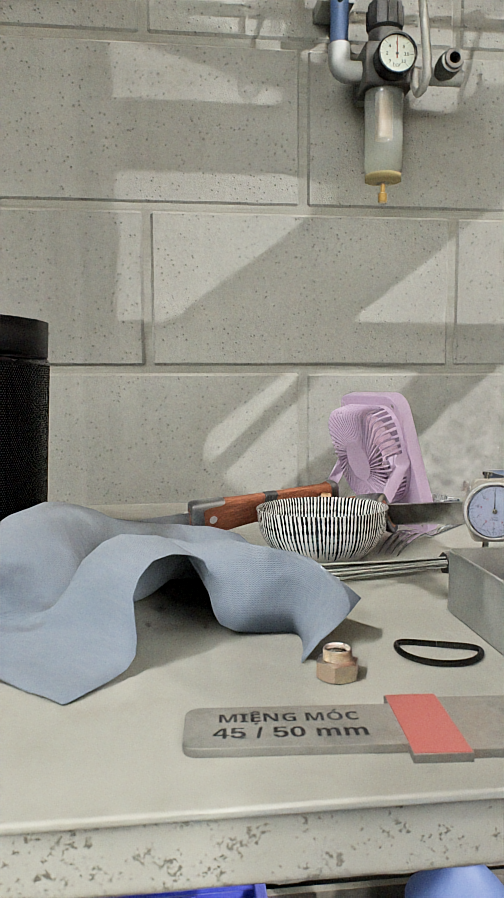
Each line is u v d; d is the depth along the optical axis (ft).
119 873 0.779
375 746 0.879
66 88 2.787
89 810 0.764
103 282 2.866
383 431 2.250
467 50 2.966
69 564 1.302
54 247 2.831
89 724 0.959
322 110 2.909
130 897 2.782
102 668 1.109
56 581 1.280
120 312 2.884
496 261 3.054
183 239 2.888
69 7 2.760
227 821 0.789
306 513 1.994
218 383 2.957
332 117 2.916
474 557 1.429
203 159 2.872
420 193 2.988
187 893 2.808
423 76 2.489
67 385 2.886
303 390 3.018
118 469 2.941
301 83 2.900
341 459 2.421
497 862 0.834
